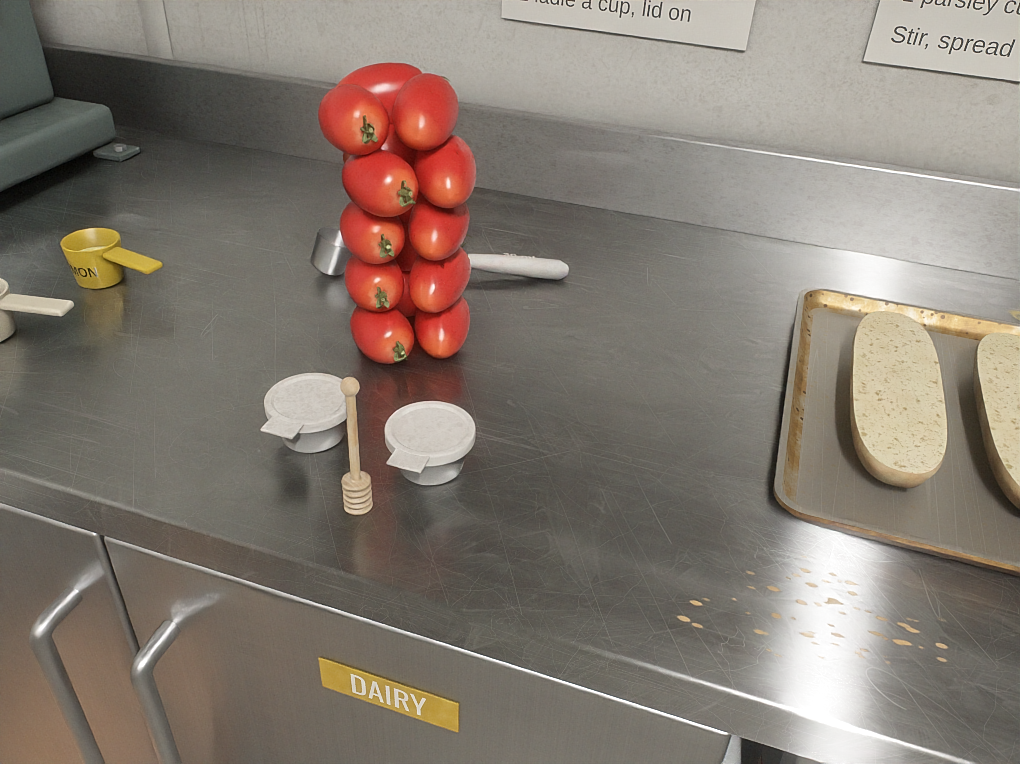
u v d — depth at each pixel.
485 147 1.052
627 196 1.025
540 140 1.023
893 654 0.514
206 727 0.741
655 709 0.519
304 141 1.133
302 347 0.765
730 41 0.914
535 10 0.964
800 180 0.948
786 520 0.606
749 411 0.712
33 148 1.016
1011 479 0.601
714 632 0.523
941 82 0.875
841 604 0.545
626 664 0.505
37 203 0.994
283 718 0.687
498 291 0.864
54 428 0.658
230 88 1.126
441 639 0.552
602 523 0.596
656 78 0.965
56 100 1.122
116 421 0.668
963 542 0.589
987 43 0.839
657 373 0.753
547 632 0.518
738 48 0.916
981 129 0.886
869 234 0.956
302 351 0.760
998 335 0.762
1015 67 0.842
